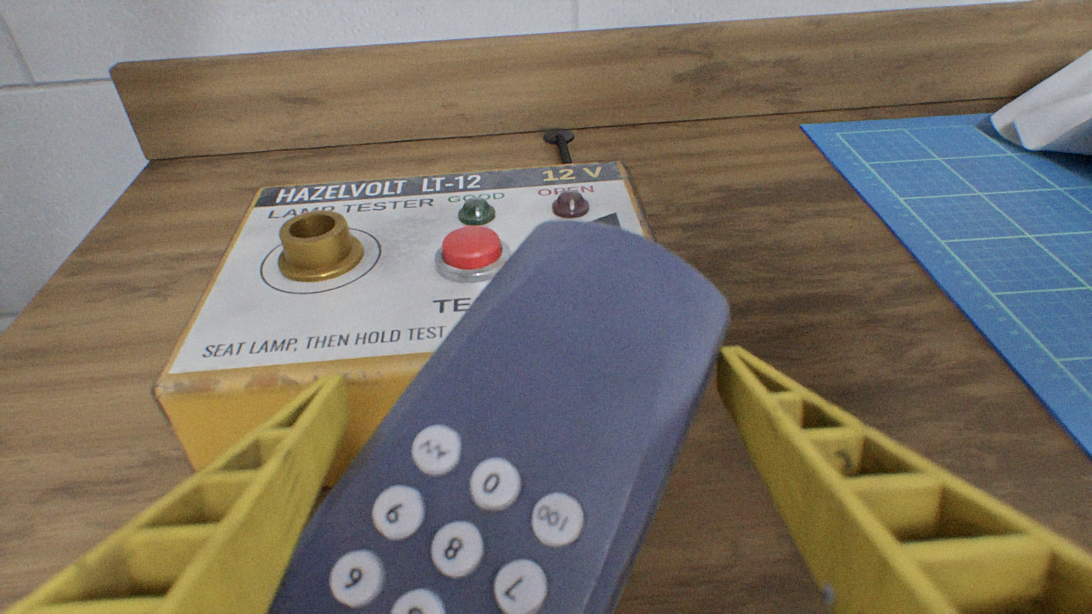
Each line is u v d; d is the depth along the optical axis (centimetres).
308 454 10.5
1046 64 53.3
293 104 50.6
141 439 29.5
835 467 9.2
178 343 24.7
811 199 43.4
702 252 39.1
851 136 49.9
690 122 53.8
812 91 53.1
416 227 30.4
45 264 60.3
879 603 6.9
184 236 43.1
